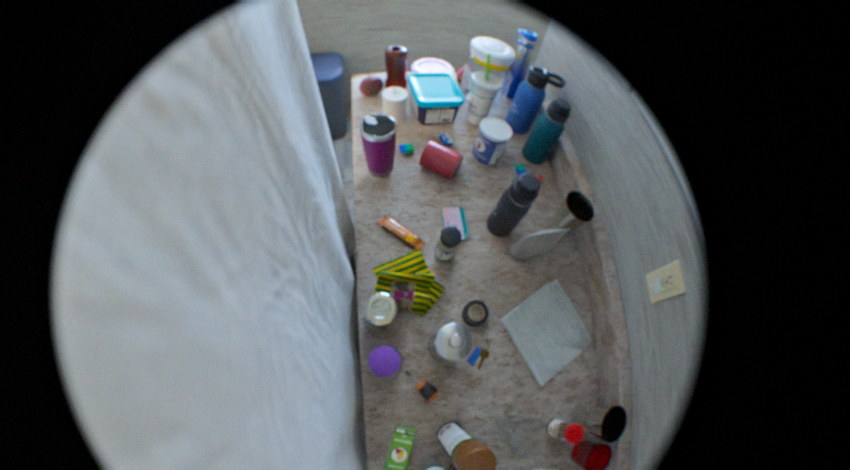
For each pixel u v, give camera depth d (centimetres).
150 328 9.3
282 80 24.0
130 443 7.0
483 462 41.1
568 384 66.0
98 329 6.5
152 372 9.0
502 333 69.9
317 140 43.7
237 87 14.9
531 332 69.2
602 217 65.9
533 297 71.2
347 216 74.8
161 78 8.3
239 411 15.7
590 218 61.5
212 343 13.8
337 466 43.8
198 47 9.9
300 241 32.8
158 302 10.0
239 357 16.7
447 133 82.5
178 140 10.8
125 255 8.2
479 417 65.4
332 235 47.6
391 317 56.5
